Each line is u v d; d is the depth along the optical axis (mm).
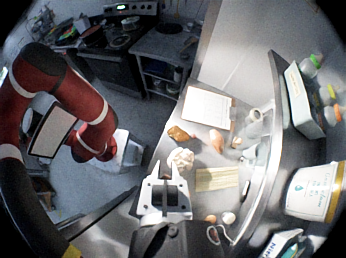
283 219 133
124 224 438
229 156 590
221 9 288
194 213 499
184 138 577
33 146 200
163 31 842
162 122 1568
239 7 242
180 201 142
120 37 816
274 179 165
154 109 1614
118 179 1329
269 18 209
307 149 184
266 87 546
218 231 463
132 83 1244
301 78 164
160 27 852
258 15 229
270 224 133
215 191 536
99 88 1683
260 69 469
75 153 369
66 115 308
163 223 93
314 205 58
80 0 555
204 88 699
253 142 617
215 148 573
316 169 99
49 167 1235
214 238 70
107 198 1239
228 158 587
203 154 588
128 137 796
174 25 855
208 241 65
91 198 1208
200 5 622
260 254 98
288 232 93
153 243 72
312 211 56
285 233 95
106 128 412
